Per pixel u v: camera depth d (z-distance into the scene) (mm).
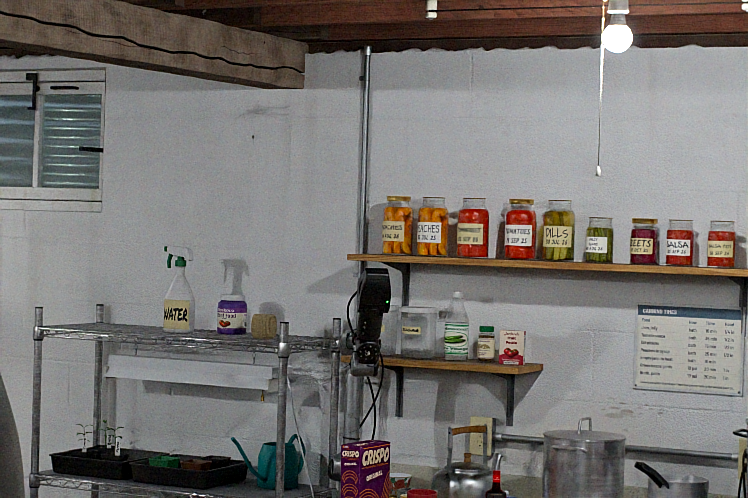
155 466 5296
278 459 5066
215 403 5602
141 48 4654
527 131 5125
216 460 5394
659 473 4947
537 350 5111
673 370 4921
